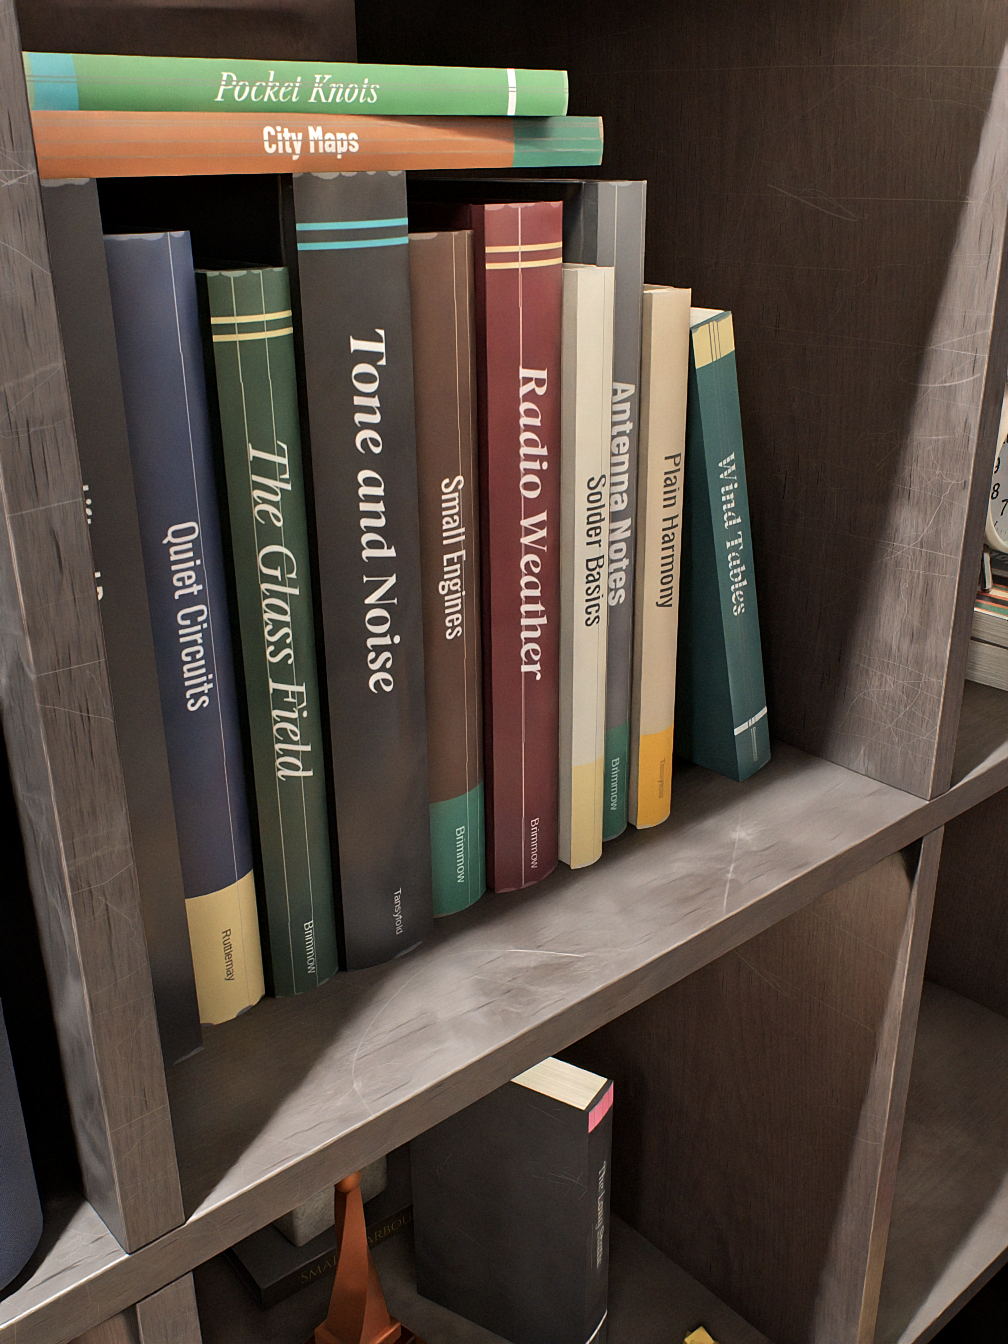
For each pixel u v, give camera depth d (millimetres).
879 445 498
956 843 941
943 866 955
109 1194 311
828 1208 632
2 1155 291
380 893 414
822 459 520
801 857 484
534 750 448
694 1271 730
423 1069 375
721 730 534
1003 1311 1022
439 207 389
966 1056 909
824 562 533
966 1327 1056
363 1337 658
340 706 384
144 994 294
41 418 240
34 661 253
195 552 343
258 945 401
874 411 496
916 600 504
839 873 492
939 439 478
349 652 379
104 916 281
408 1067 376
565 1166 627
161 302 317
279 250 340
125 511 318
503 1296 686
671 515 460
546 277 391
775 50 488
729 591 498
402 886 419
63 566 251
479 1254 684
